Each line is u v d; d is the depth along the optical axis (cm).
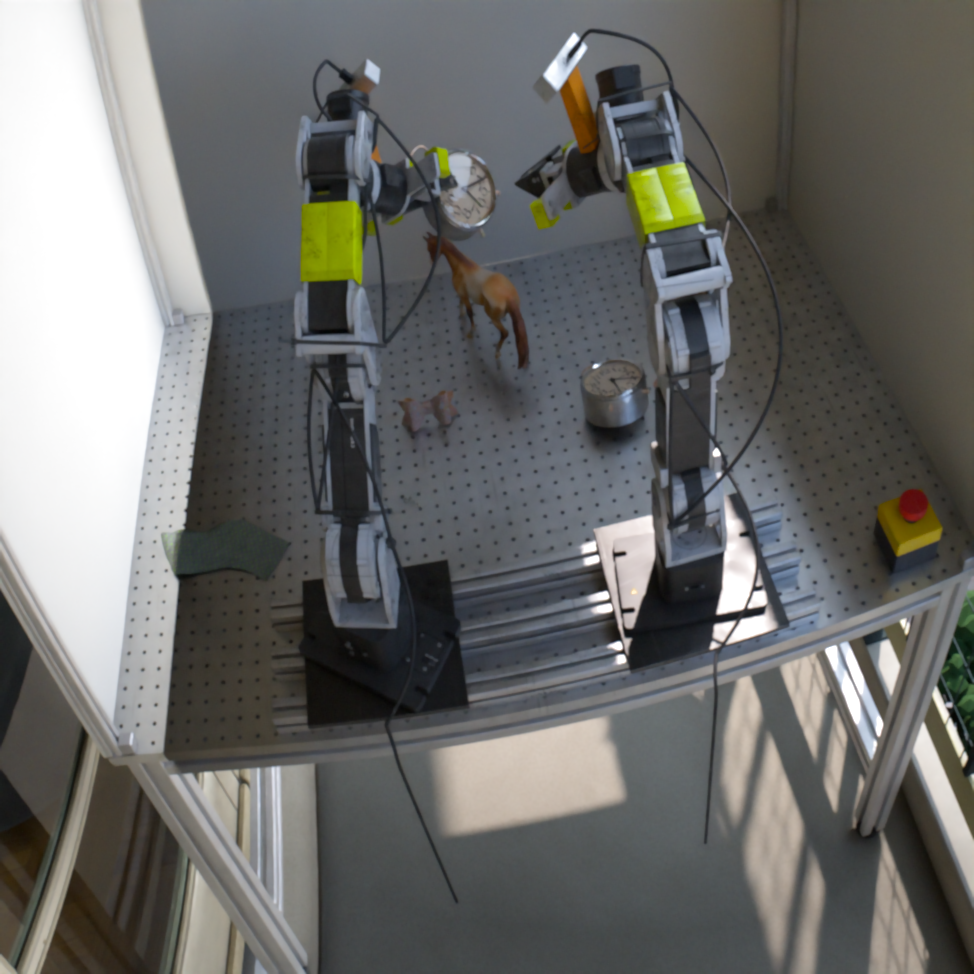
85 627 97.4
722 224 180.9
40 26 115.0
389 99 156.9
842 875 149.4
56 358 106.8
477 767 172.3
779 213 182.7
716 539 111.9
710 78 170.2
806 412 142.9
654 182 105.0
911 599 115.6
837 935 140.1
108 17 138.3
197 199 154.7
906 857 150.5
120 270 139.8
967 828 144.8
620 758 174.1
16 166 102.3
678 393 102.6
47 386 102.2
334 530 101.9
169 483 131.7
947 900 141.7
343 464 105.1
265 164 155.6
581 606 114.4
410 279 171.3
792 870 151.4
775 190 183.2
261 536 124.9
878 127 140.8
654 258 97.4
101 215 134.0
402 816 162.1
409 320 162.6
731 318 160.5
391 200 120.9
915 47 126.5
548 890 150.5
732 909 146.1
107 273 133.1
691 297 101.5
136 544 121.6
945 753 149.2
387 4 150.4
